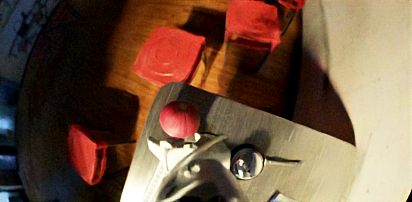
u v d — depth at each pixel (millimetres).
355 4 309
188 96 330
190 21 1260
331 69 558
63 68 1352
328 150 264
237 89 1079
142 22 1322
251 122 304
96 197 950
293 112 916
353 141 293
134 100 1134
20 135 1268
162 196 98
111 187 974
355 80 355
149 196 217
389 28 124
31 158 1112
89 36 1399
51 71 1396
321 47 694
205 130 310
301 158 271
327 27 623
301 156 273
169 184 114
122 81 1186
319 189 241
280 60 1100
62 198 938
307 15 965
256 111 309
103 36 1355
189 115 257
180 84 338
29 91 1442
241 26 673
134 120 1096
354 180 210
